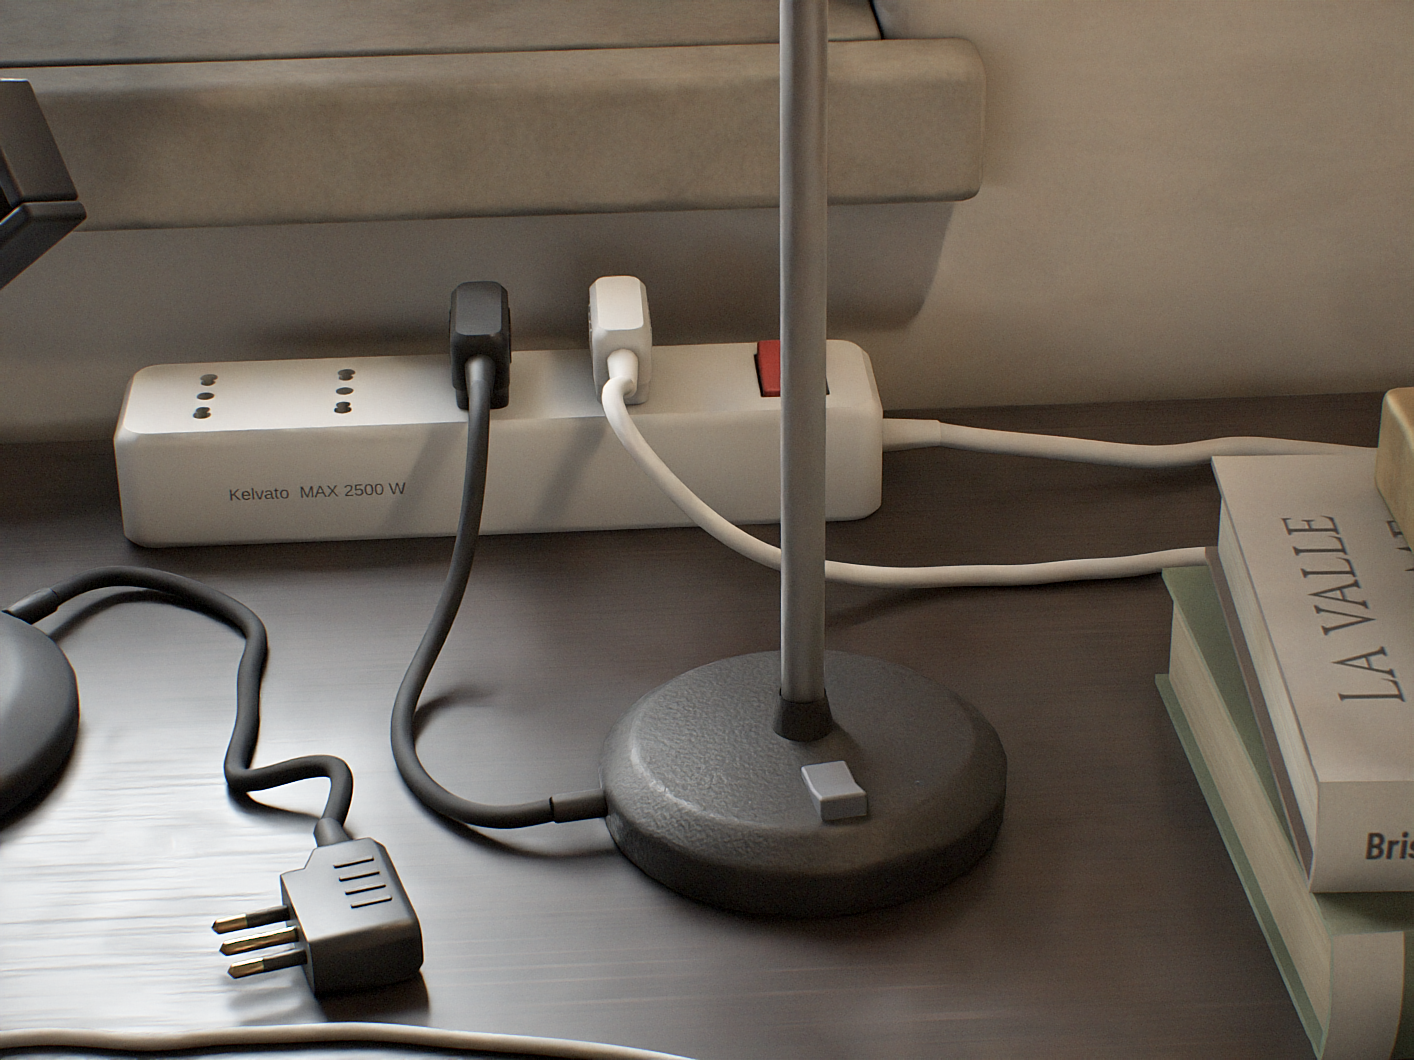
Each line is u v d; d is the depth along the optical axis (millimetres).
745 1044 722
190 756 835
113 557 934
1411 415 791
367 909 742
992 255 1019
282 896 761
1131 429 1001
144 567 928
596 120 957
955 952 752
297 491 931
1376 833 698
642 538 940
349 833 801
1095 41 986
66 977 748
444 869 786
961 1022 728
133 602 909
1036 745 834
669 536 941
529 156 961
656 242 1010
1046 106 996
